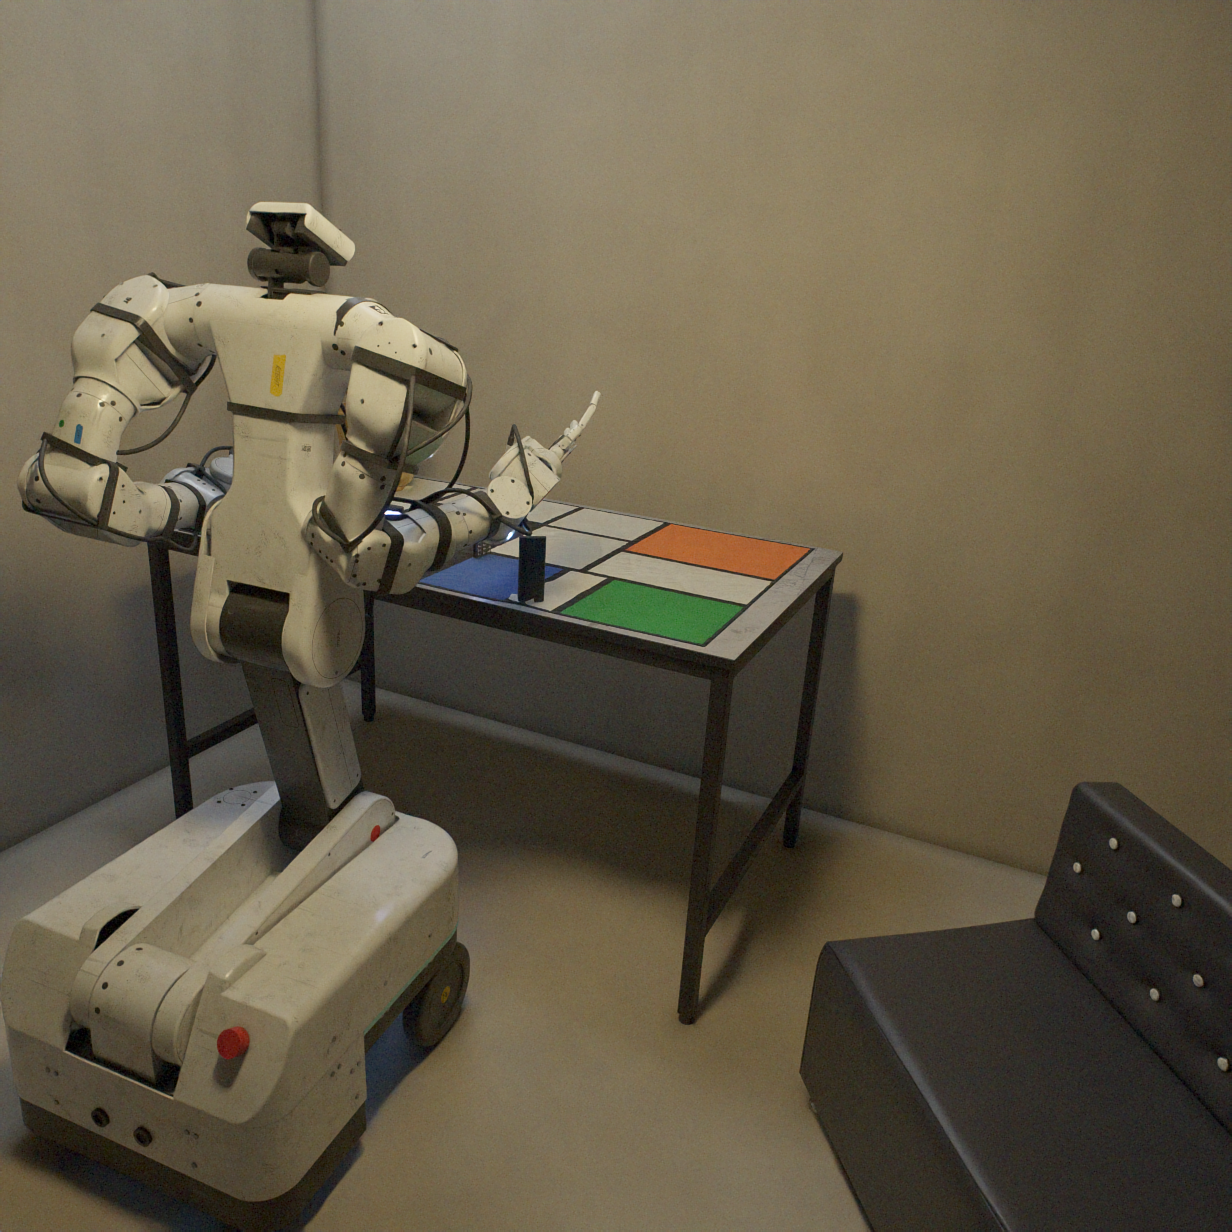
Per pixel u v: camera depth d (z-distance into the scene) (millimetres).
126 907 1536
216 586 1551
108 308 1473
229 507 1514
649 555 2162
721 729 1709
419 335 1334
